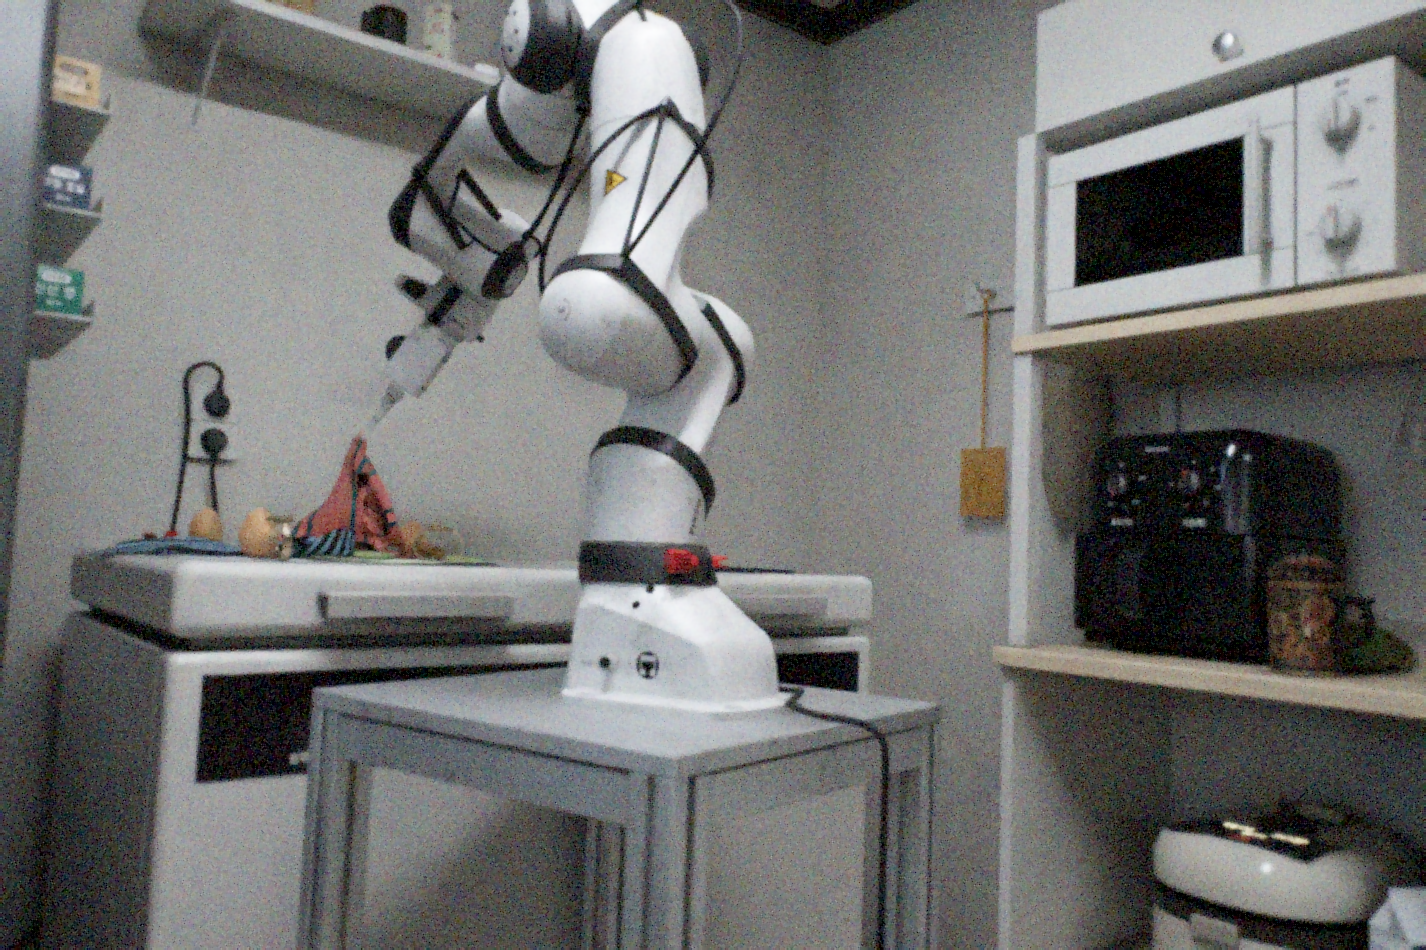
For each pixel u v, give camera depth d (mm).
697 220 1022
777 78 2514
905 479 2317
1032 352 1566
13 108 923
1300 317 1294
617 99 1012
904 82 2407
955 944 2125
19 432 922
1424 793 1490
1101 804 1652
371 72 1813
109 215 1662
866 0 2466
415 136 1968
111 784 1171
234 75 1780
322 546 1325
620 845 1247
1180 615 1447
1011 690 1533
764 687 940
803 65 2566
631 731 814
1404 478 1539
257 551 1216
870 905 2304
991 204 2193
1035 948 1542
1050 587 2019
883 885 867
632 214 942
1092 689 1648
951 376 2240
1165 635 1462
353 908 962
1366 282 1260
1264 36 1373
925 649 2239
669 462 976
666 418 1024
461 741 856
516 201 2089
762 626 1456
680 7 2348
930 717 1019
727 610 960
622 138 1005
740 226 2430
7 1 923
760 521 2436
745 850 1423
